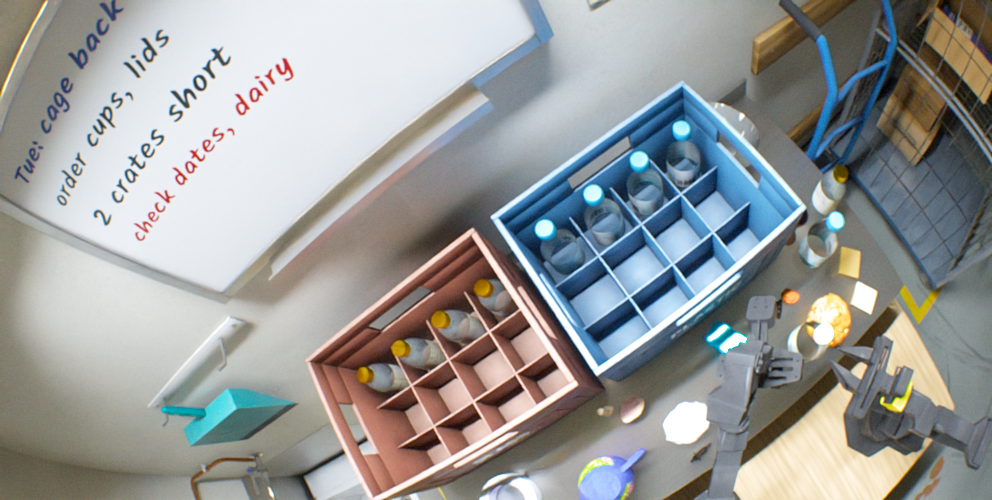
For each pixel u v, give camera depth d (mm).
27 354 410
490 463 890
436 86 540
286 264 577
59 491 589
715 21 691
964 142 1216
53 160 285
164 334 617
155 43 293
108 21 237
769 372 600
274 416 983
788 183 830
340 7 388
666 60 727
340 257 728
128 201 399
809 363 713
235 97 401
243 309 692
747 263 595
